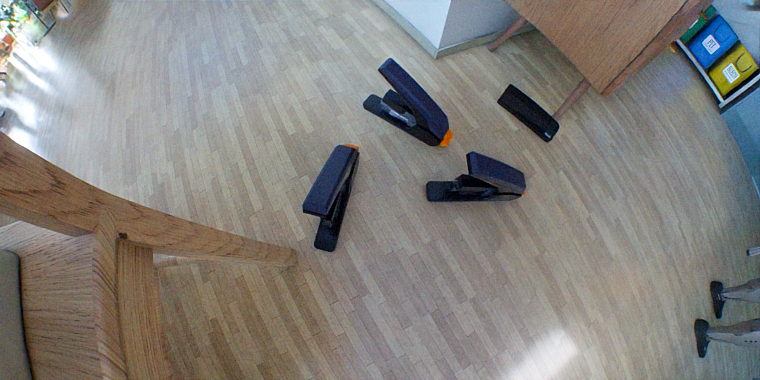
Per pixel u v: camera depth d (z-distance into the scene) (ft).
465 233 1.887
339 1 2.884
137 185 2.047
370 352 1.608
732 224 1.717
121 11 3.513
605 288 1.669
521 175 1.692
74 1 5.025
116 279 0.456
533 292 1.711
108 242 0.435
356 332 1.659
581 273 1.734
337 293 1.754
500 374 1.507
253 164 2.097
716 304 1.324
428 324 1.669
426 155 2.107
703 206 1.867
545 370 1.482
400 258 1.834
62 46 3.507
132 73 2.640
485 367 1.536
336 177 1.529
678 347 1.314
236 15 2.885
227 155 2.132
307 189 2.017
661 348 1.362
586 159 2.099
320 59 2.495
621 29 1.123
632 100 2.424
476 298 1.720
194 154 2.145
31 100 2.870
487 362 1.549
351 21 2.717
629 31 1.072
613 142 2.176
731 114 2.287
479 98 2.315
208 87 2.425
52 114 2.565
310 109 2.274
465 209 1.950
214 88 2.414
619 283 1.670
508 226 1.897
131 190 2.030
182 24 2.939
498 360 1.548
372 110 2.202
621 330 1.514
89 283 0.365
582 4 1.297
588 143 2.163
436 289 1.753
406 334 1.649
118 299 0.442
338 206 1.907
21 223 0.404
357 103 2.289
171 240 0.680
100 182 2.068
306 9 2.838
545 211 1.930
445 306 1.710
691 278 1.568
